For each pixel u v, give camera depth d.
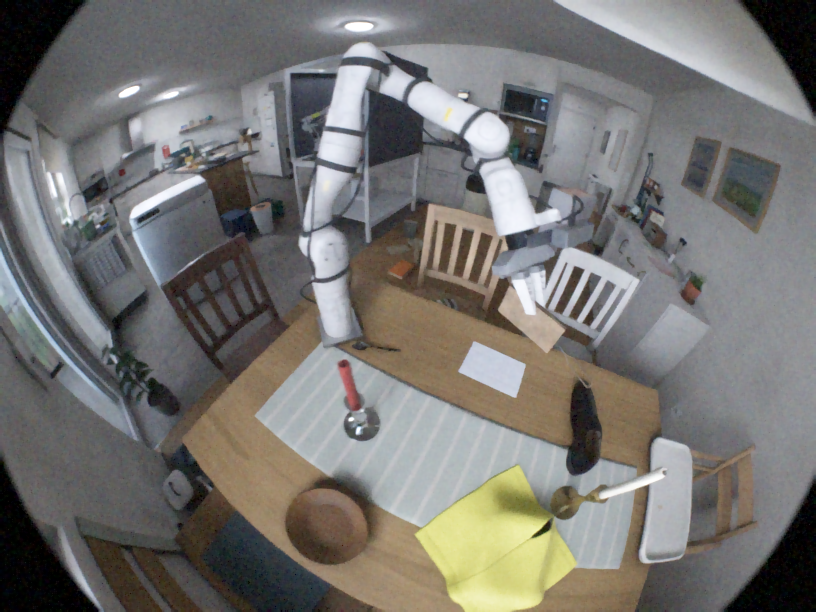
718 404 0.506
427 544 0.344
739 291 0.528
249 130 4.514
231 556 0.346
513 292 0.439
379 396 0.604
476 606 0.223
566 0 0.102
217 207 2.465
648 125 1.685
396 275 2.162
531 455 0.492
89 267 0.945
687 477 0.319
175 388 1.153
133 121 1.948
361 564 0.302
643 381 1.154
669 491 0.314
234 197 2.641
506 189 0.360
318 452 0.479
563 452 0.489
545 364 0.699
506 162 0.394
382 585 0.269
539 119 2.082
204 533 0.385
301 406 0.558
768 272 0.312
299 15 1.142
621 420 0.536
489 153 0.357
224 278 0.847
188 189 1.288
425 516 0.393
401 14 1.373
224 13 0.663
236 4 0.615
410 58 2.594
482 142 0.341
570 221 0.286
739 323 0.501
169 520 0.391
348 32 1.831
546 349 0.419
